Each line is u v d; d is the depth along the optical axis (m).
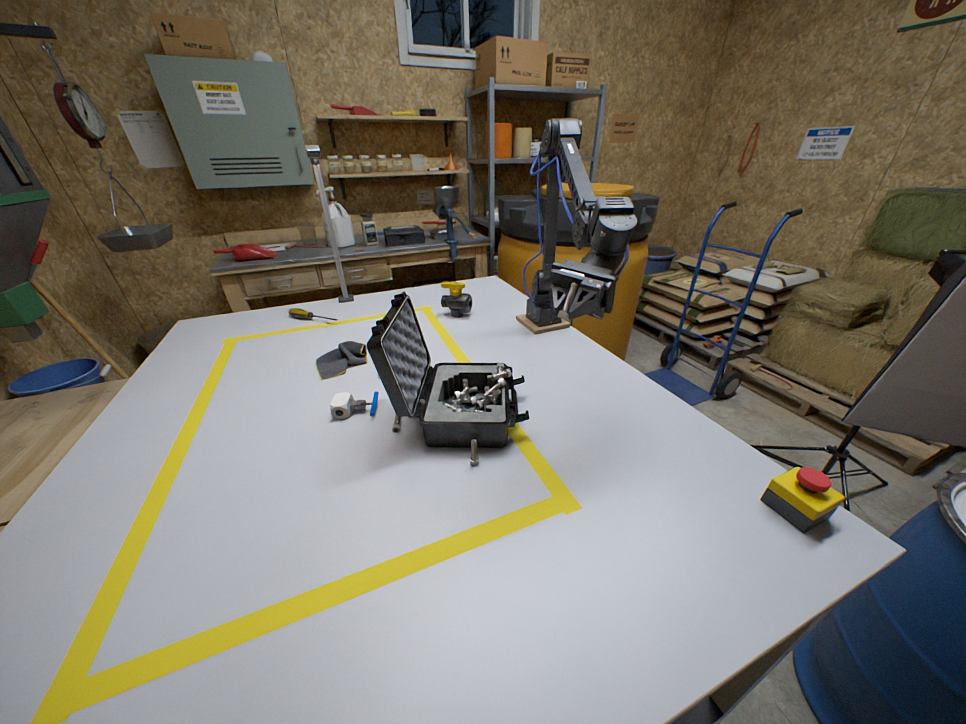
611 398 0.852
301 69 2.139
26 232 1.249
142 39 1.845
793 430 2.041
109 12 1.764
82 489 0.641
